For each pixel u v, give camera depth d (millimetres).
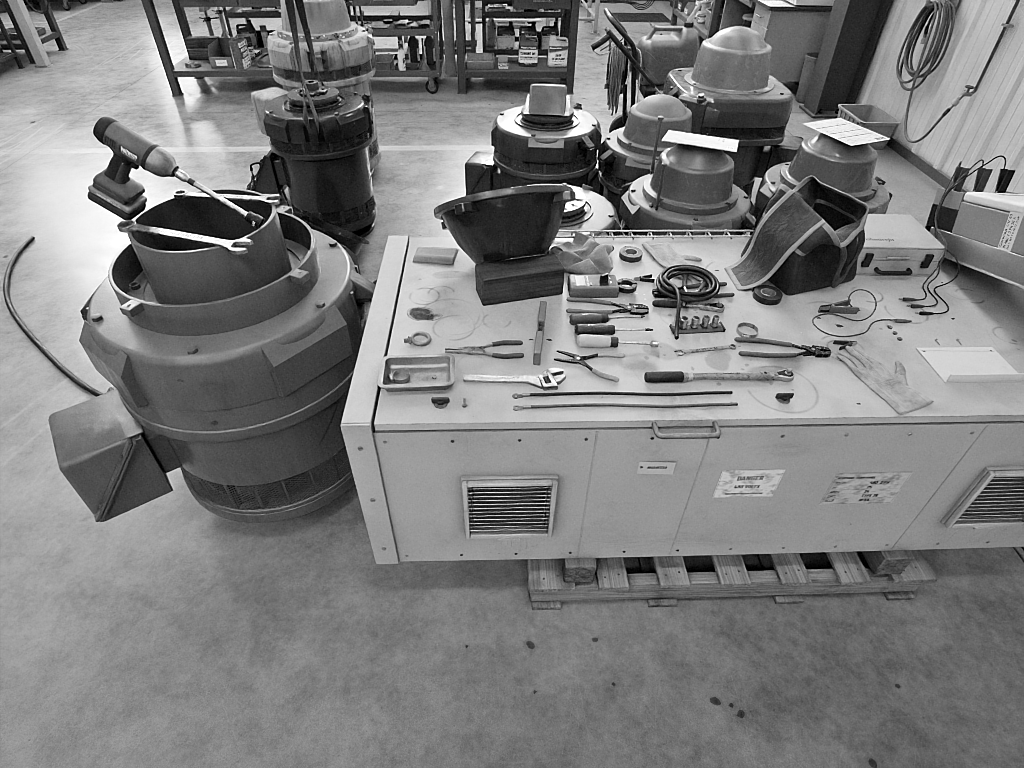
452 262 1849
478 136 4852
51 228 3643
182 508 2103
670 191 2491
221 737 1559
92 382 2593
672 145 2970
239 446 1703
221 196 1662
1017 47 3601
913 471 1506
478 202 1574
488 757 1533
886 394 1418
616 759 1532
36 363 2685
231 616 1809
